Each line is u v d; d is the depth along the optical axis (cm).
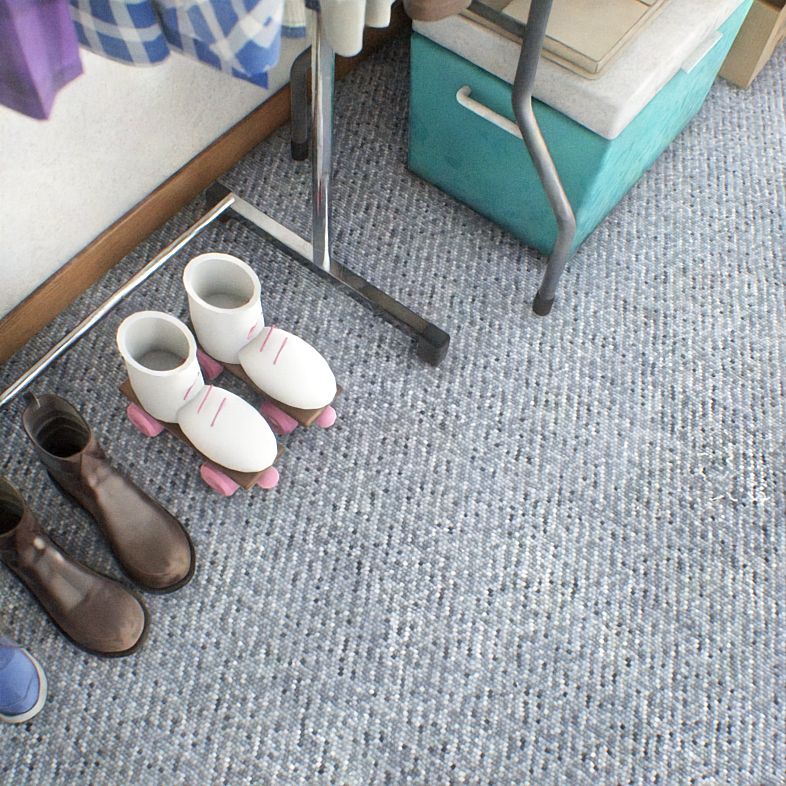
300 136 158.6
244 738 117.4
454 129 147.3
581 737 120.1
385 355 145.7
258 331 130.9
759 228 163.5
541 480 137.4
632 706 122.4
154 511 125.7
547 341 148.9
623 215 162.4
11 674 114.9
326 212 135.2
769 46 176.1
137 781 113.8
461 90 137.6
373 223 157.8
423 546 131.5
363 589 128.0
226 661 122.0
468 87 138.1
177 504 131.9
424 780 116.4
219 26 59.2
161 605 124.9
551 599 128.9
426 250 155.8
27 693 114.0
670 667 125.3
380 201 160.2
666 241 160.4
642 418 143.4
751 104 178.9
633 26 128.1
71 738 115.6
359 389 142.6
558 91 127.7
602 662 125.1
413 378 144.1
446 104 144.1
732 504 137.5
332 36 66.6
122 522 123.3
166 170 148.8
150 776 114.2
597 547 133.0
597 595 129.6
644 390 145.8
